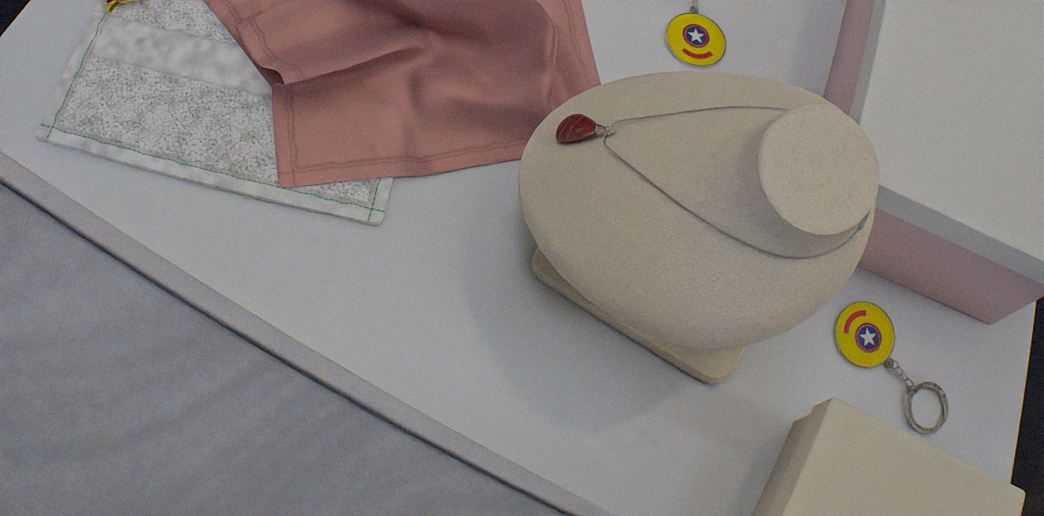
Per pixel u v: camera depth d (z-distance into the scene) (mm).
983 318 450
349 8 544
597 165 418
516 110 505
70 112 501
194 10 545
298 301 452
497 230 481
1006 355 440
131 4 545
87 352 266
